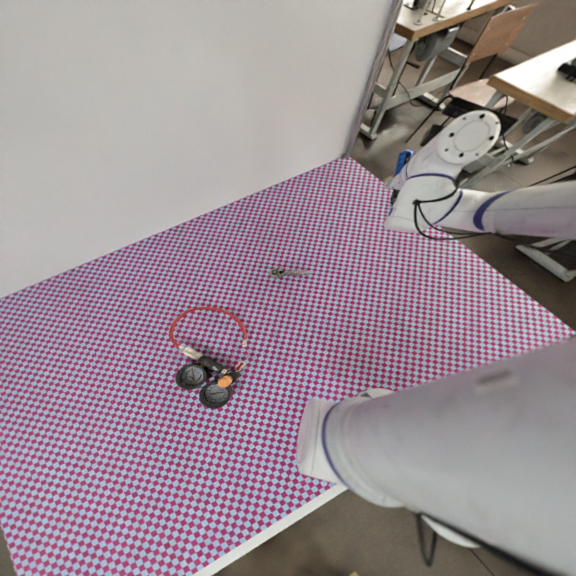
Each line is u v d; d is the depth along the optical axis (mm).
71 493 525
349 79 556
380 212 762
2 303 684
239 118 516
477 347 612
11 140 367
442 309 649
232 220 764
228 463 538
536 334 620
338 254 713
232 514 506
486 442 103
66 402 589
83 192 504
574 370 84
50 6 272
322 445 303
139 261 720
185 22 337
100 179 495
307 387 589
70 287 696
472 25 2239
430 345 617
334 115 641
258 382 595
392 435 173
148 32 328
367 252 713
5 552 1087
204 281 693
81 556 488
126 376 607
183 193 645
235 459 540
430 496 140
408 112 2020
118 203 574
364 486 241
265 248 726
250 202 787
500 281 672
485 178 1760
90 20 295
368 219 754
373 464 198
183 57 372
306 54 457
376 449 192
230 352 622
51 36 292
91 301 680
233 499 515
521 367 107
